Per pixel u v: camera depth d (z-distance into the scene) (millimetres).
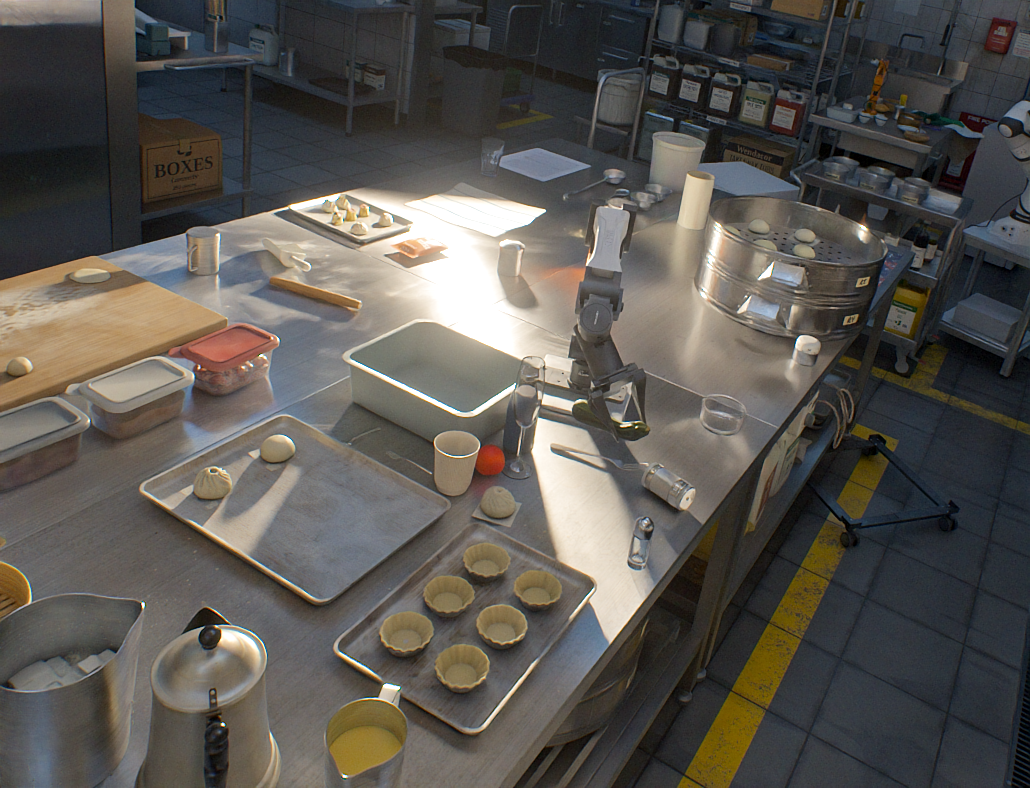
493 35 9226
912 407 3993
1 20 2997
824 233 2845
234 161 5334
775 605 2676
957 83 7628
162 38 3695
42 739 956
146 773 997
